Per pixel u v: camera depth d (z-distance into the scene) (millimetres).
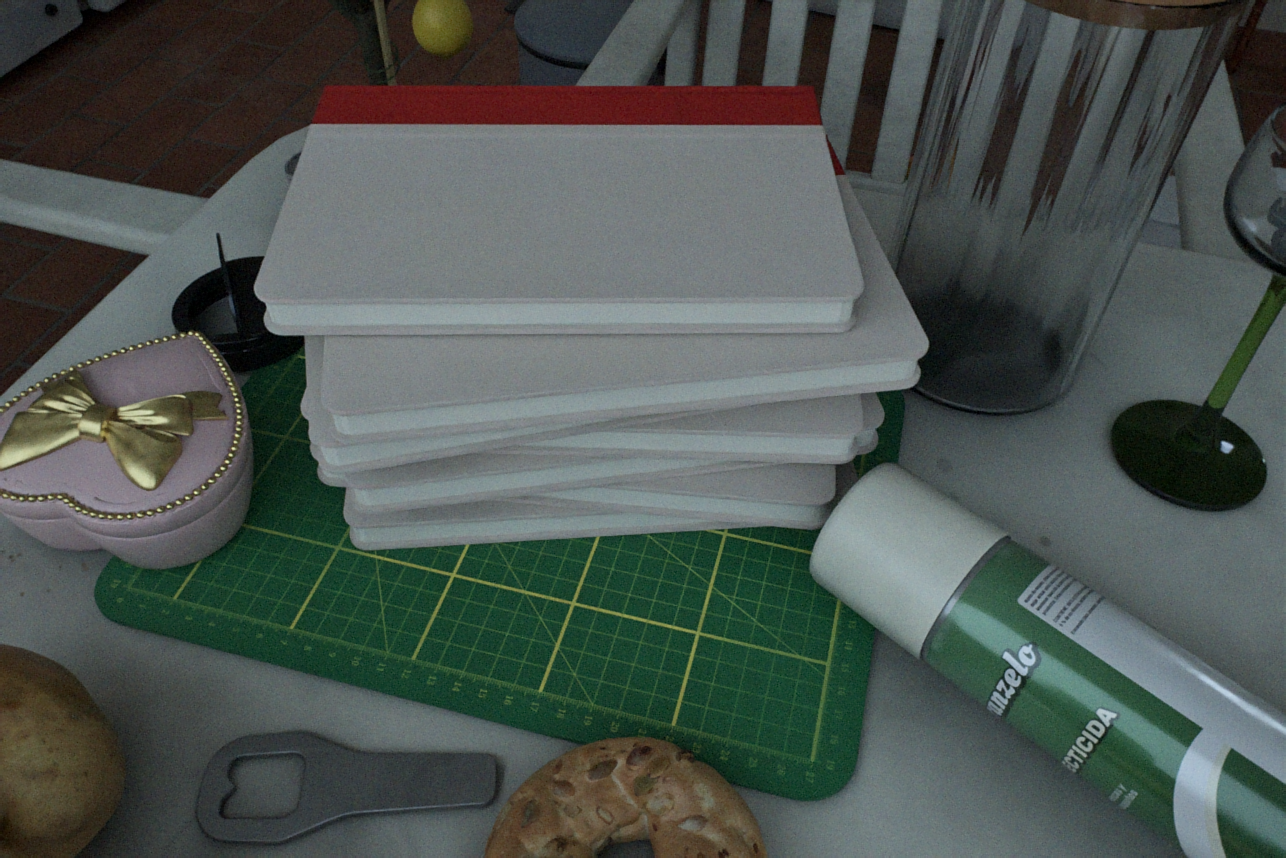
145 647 406
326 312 370
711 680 396
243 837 352
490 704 388
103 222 739
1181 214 779
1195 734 327
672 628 412
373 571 428
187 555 419
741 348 374
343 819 361
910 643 379
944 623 366
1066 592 359
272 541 438
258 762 375
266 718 386
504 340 375
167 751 377
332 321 373
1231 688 338
